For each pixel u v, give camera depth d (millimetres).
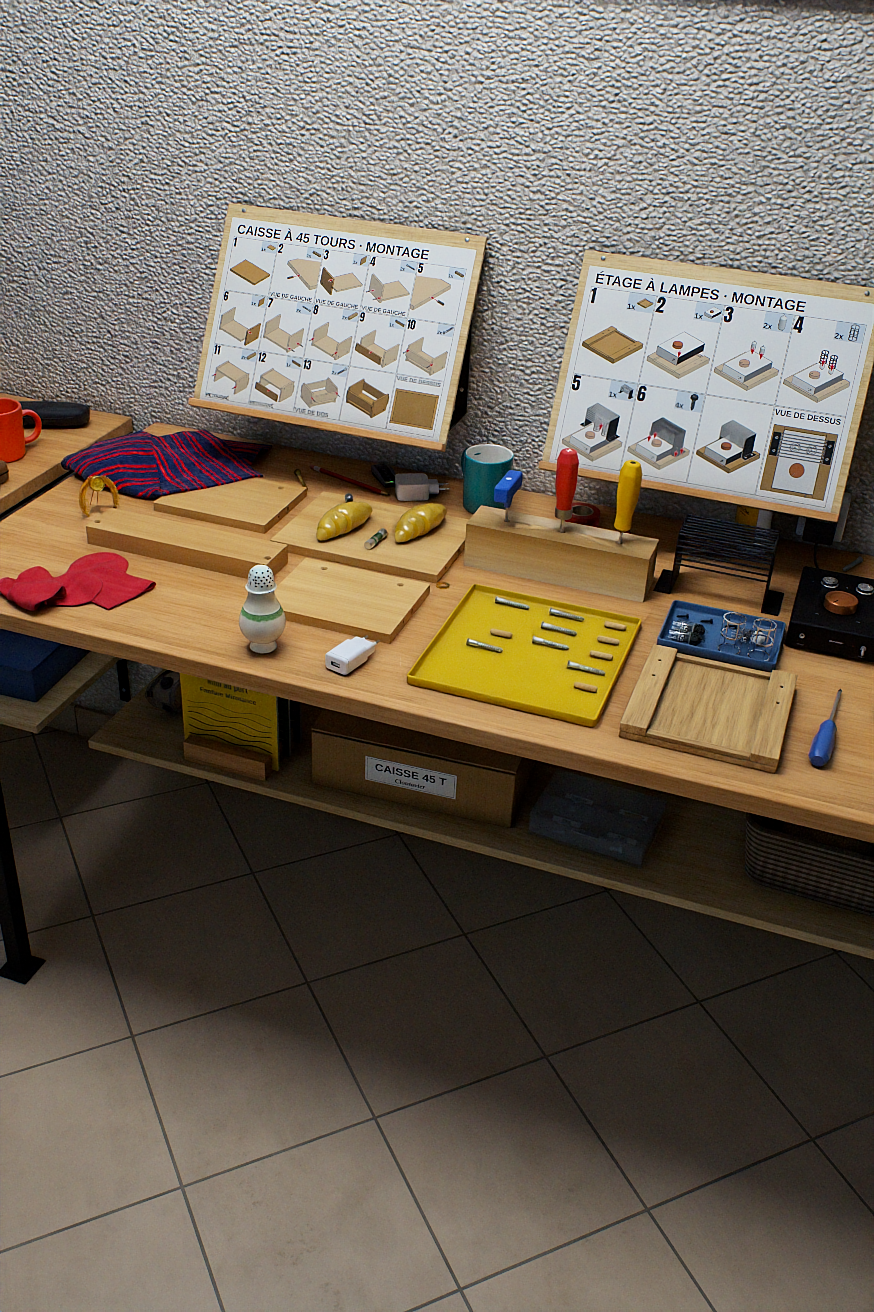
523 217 1917
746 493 1839
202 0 1922
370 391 1995
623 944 2324
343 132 1947
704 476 1855
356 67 1892
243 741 2212
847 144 1718
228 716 2195
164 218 2123
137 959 2240
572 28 1765
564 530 1855
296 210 2036
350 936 2311
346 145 1956
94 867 2438
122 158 2096
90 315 2267
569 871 2048
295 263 2024
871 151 1712
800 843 1940
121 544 1882
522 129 1854
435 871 2472
